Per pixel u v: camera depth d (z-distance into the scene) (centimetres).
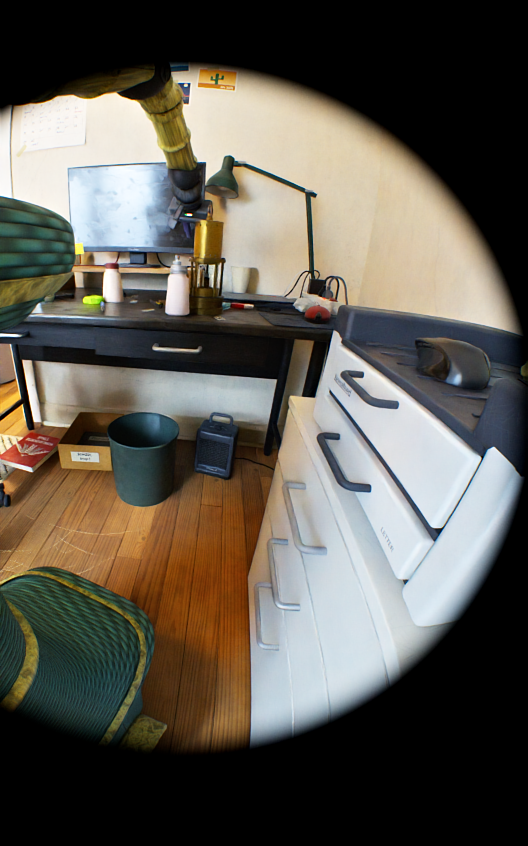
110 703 38.0
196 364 133.9
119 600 57.6
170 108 46.1
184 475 134.0
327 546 34.4
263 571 65.9
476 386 23.4
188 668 66.5
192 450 150.9
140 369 149.1
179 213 74.9
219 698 60.3
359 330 38.5
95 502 116.4
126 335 69.6
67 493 120.0
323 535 36.1
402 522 22.7
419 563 21.0
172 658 68.5
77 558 93.5
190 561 94.6
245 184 109.1
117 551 96.9
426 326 36.8
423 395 22.8
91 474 131.4
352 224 109.6
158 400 155.4
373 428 29.5
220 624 76.6
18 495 117.3
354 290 120.3
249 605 76.1
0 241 14.0
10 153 111.8
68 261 21.6
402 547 22.2
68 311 71.5
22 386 150.2
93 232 109.1
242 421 154.0
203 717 56.5
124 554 96.0
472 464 16.8
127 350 71.2
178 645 71.4
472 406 20.8
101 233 108.9
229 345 67.4
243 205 112.6
